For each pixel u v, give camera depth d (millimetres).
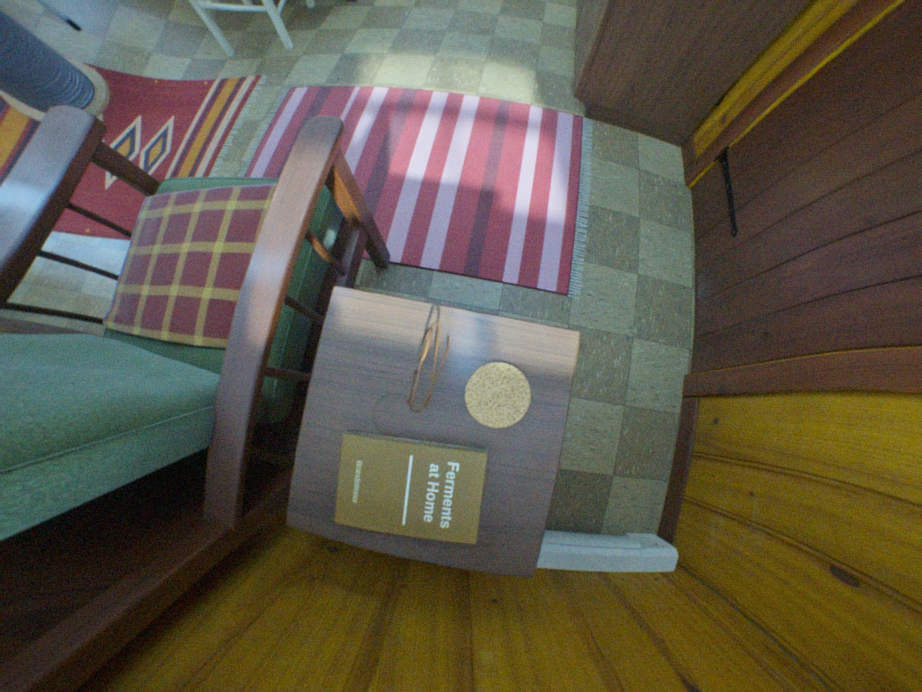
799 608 515
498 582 726
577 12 1281
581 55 1106
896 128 525
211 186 759
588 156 1250
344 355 555
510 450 532
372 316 566
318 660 366
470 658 436
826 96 633
